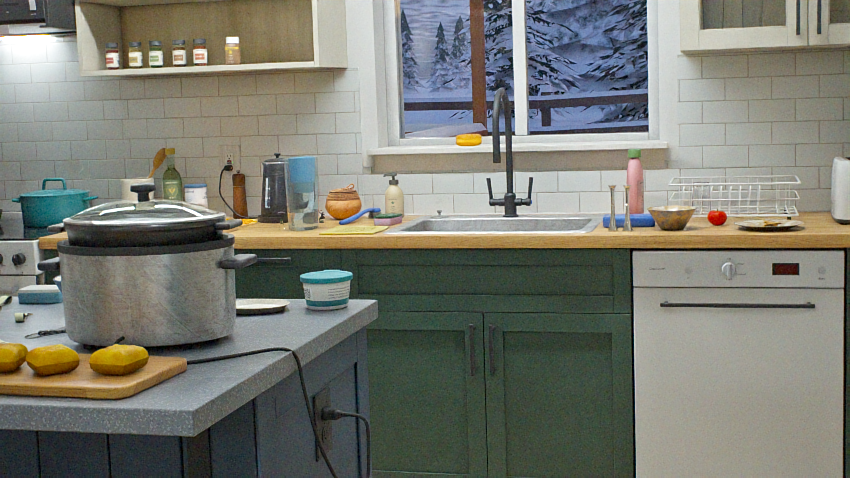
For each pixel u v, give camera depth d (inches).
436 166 170.59
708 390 141.08
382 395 151.47
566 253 143.31
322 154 174.70
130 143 181.95
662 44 161.47
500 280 145.99
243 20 174.80
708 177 159.91
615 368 143.50
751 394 139.92
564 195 166.79
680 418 142.27
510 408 147.59
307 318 93.15
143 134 181.25
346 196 167.95
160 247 80.82
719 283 139.08
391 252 148.62
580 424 145.68
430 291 148.31
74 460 80.70
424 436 150.75
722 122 160.46
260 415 77.42
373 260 149.32
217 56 176.45
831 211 149.33
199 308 82.37
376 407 151.86
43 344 86.50
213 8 175.71
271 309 95.54
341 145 173.83
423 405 150.30
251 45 174.96
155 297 81.25
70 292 83.32
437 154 170.35
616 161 164.34
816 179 158.41
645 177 163.80
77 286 82.62
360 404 97.80
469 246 145.21
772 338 138.58
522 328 145.71
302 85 174.20
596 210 165.96
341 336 91.48
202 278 82.29
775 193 159.88
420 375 149.92
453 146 170.21
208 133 178.66
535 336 145.75
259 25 174.30
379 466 152.71
